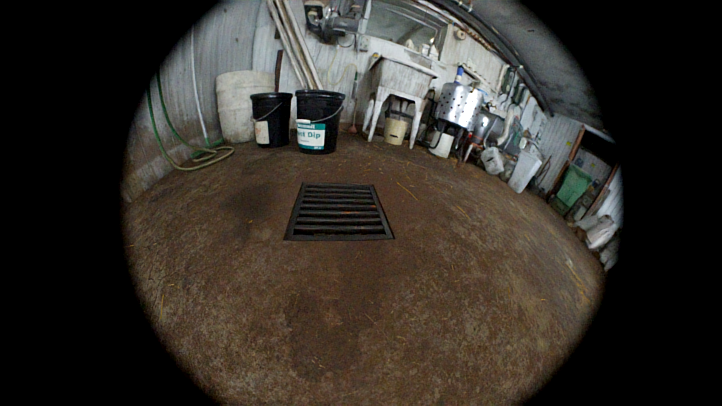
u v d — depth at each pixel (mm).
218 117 732
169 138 316
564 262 377
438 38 1094
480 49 1053
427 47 1127
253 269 227
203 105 518
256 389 66
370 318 212
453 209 577
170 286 101
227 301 156
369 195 540
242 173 500
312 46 937
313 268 271
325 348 156
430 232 430
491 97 1587
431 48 1141
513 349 134
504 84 1344
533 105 1633
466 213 574
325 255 303
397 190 609
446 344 175
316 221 390
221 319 126
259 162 607
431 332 196
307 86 1143
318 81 1138
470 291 272
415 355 161
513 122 1572
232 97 598
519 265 352
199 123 542
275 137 772
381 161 881
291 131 1289
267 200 402
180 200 274
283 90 1165
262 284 211
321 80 1254
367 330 193
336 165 707
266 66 955
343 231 390
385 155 1013
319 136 722
